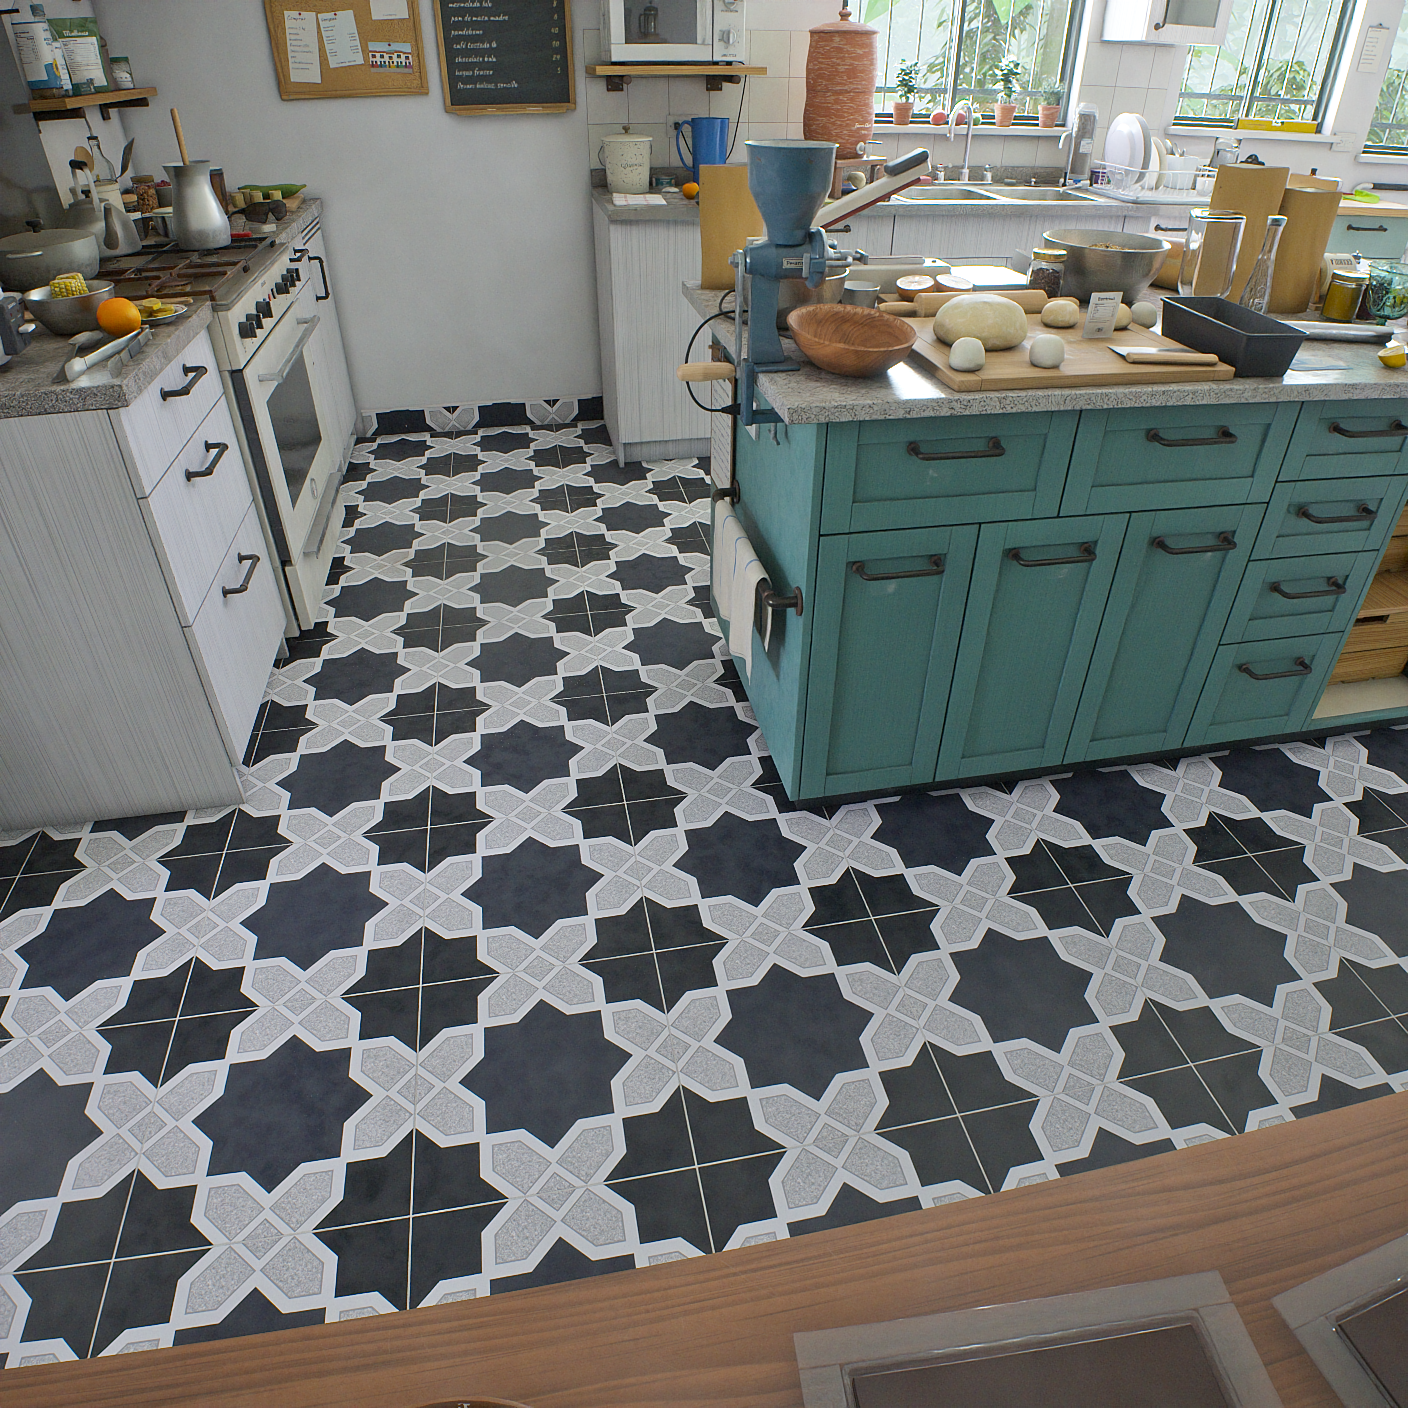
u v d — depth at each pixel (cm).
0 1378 36.3
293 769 209.9
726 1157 137.7
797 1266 41.1
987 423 149.6
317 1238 126.9
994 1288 40.3
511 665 244.8
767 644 177.2
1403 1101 47.2
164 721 185.1
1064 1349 37.2
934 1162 137.0
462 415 386.1
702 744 218.3
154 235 271.3
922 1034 155.2
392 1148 138.1
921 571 158.5
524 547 300.4
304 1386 36.8
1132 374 147.6
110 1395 36.1
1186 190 353.6
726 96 338.1
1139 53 354.5
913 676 177.3
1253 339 148.8
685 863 187.2
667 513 321.9
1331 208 183.4
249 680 206.6
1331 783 207.5
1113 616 177.8
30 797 188.7
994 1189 133.5
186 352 185.5
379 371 370.2
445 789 204.8
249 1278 122.1
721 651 250.8
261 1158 136.1
